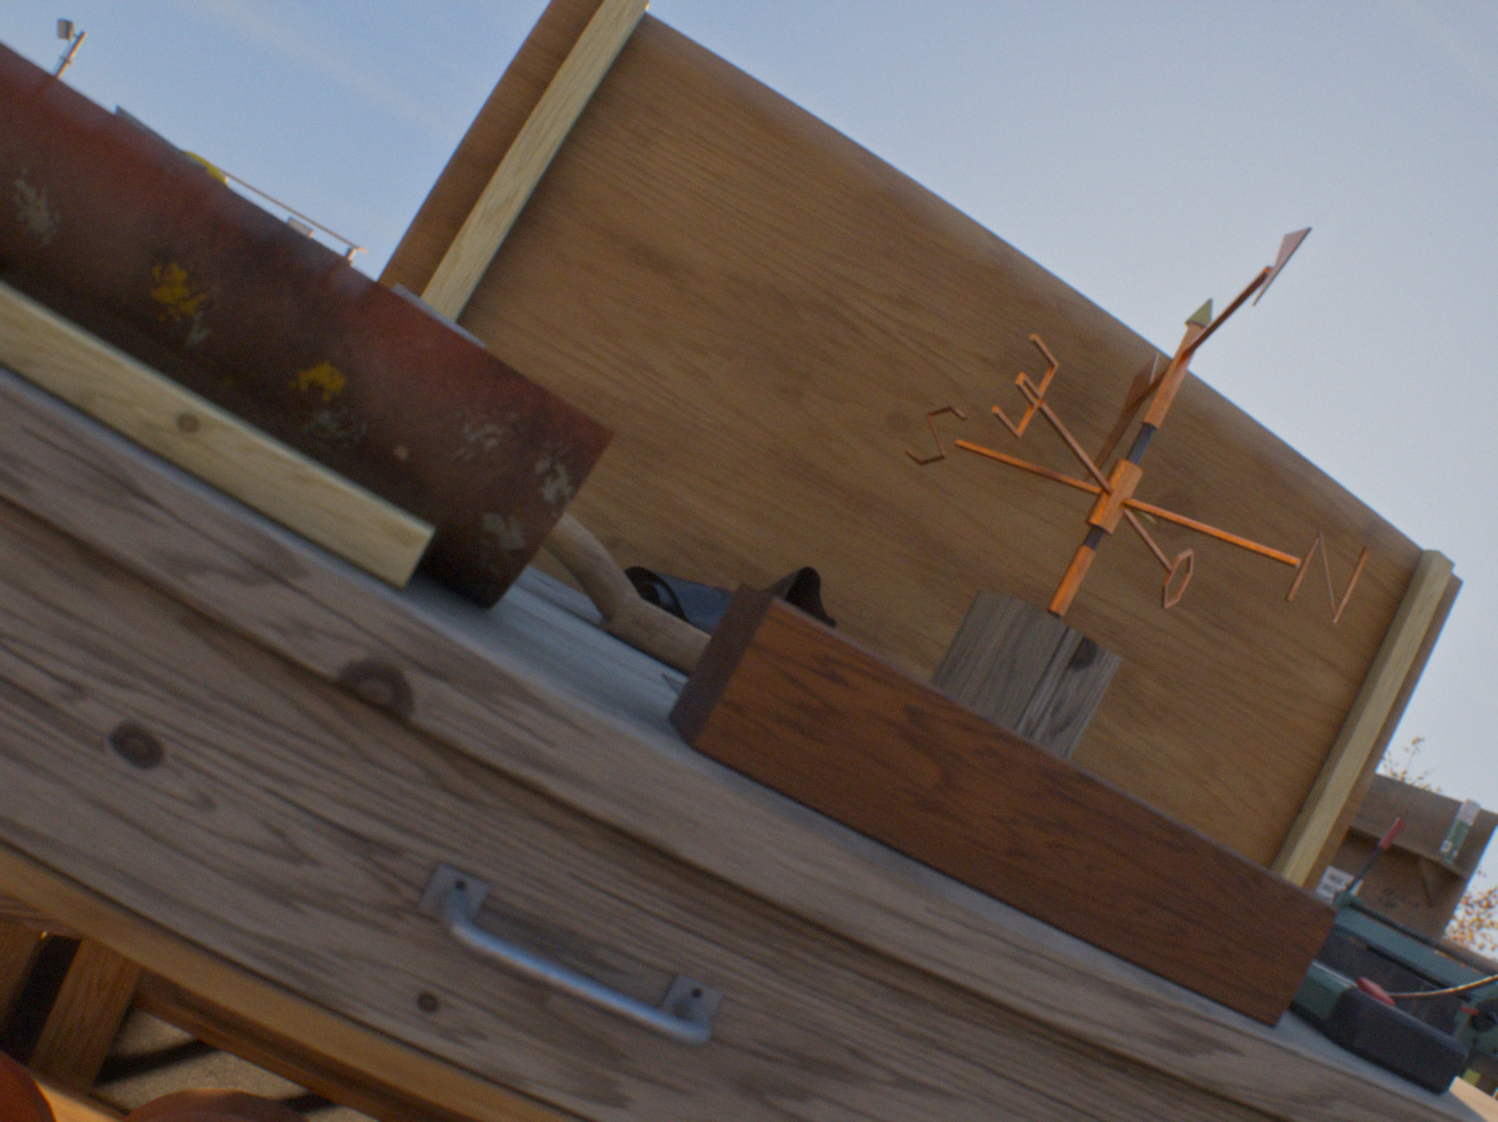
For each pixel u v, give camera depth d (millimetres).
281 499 442
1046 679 916
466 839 463
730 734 476
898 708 490
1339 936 3037
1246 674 1378
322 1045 457
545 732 450
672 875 483
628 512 1202
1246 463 1358
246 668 440
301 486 444
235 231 446
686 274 1198
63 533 421
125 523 410
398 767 455
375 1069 462
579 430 485
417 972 462
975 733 499
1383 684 1397
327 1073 1272
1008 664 908
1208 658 1364
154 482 412
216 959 446
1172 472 1336
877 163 1234
